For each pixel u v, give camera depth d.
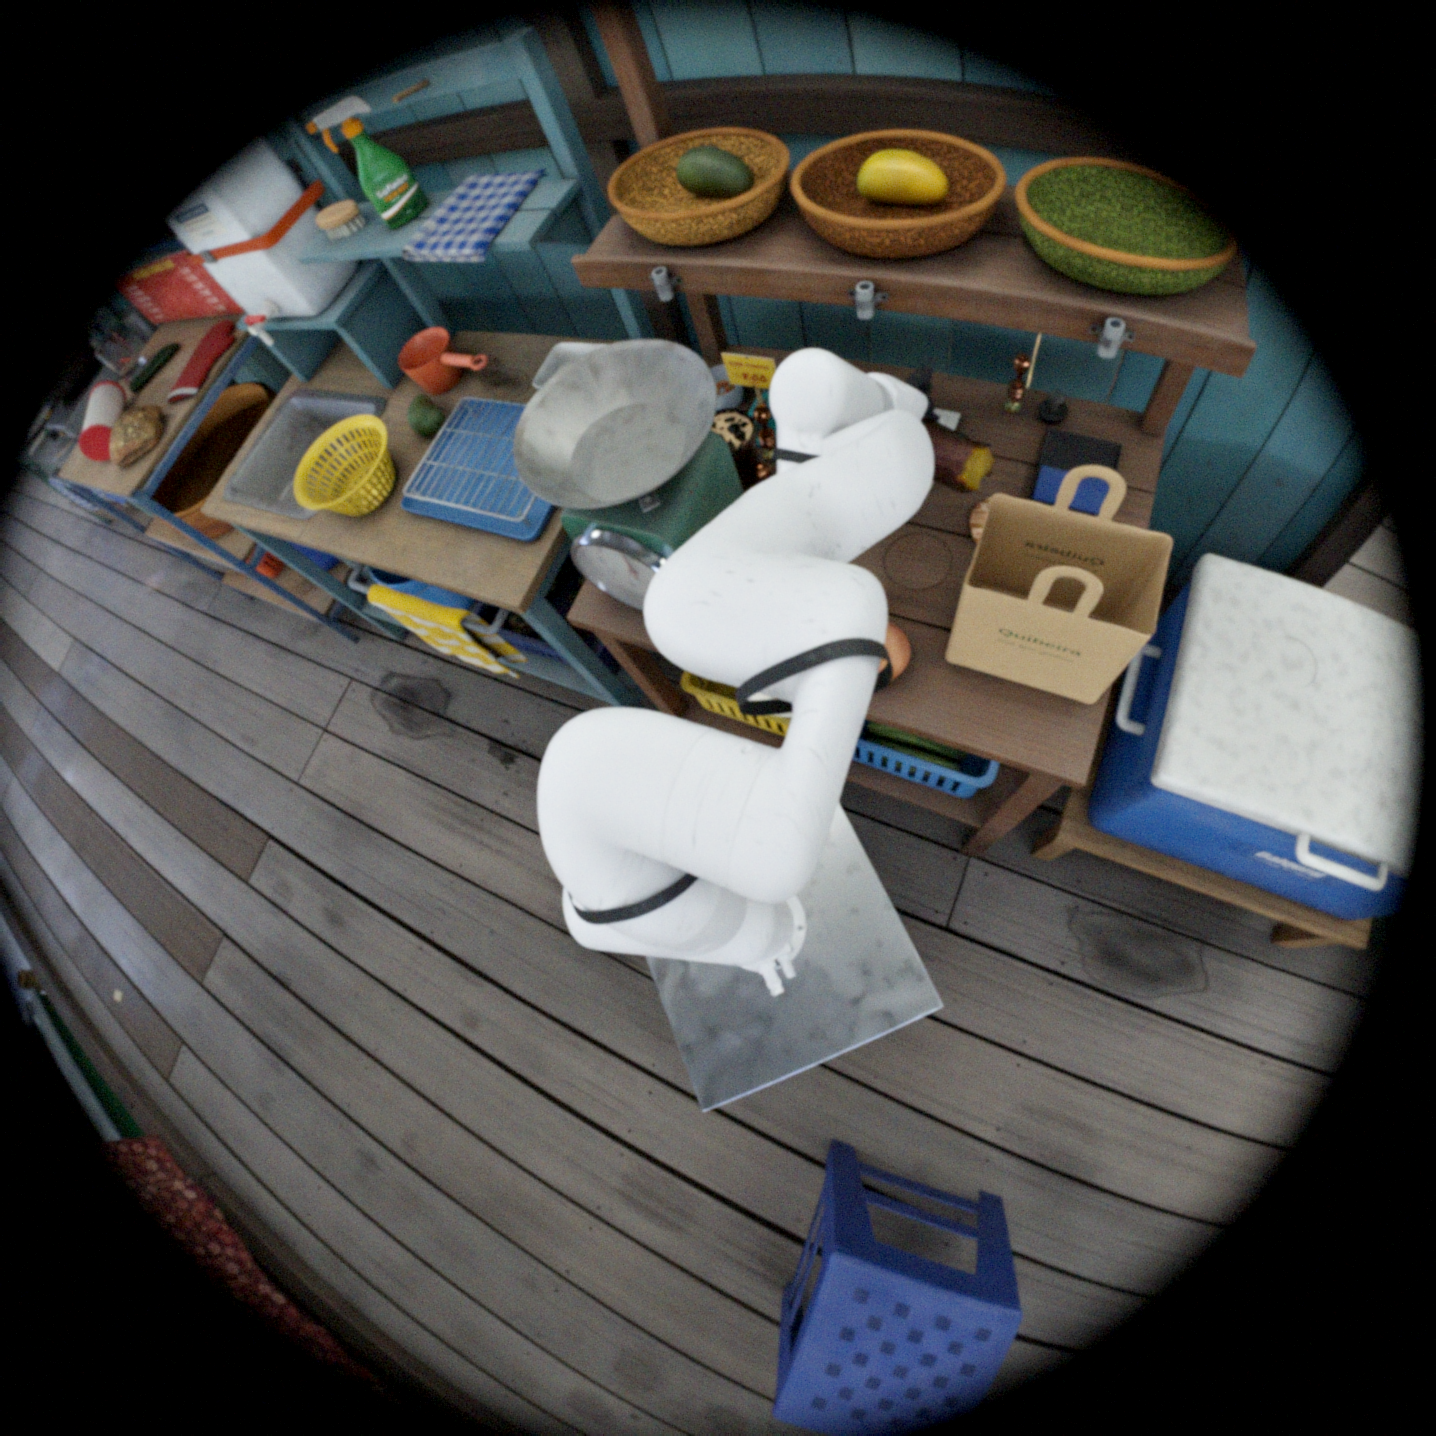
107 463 1.509
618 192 0.726
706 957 0.610
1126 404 1.016
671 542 0.769
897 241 0.592
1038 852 1.372
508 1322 1.368
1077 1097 1.250
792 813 0.319
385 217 0.924
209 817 2.113
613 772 0.353
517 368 1.280
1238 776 0.781
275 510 1.339
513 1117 1.532
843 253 0.656
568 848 0.376
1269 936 1.240
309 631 2.264
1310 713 0.776
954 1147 1.281
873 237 0.596
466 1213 1.480
